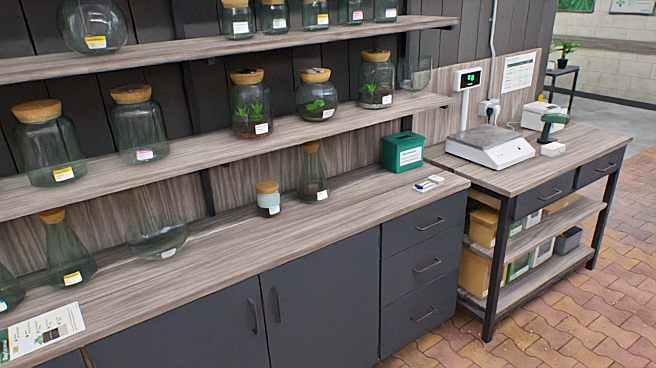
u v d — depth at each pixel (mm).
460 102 2446
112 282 1416
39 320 1265
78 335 1206
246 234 1651
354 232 1673
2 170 1357
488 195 2082
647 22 5541
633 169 4133
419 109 1861
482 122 2621
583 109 5926
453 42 2293
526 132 2555
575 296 2575
